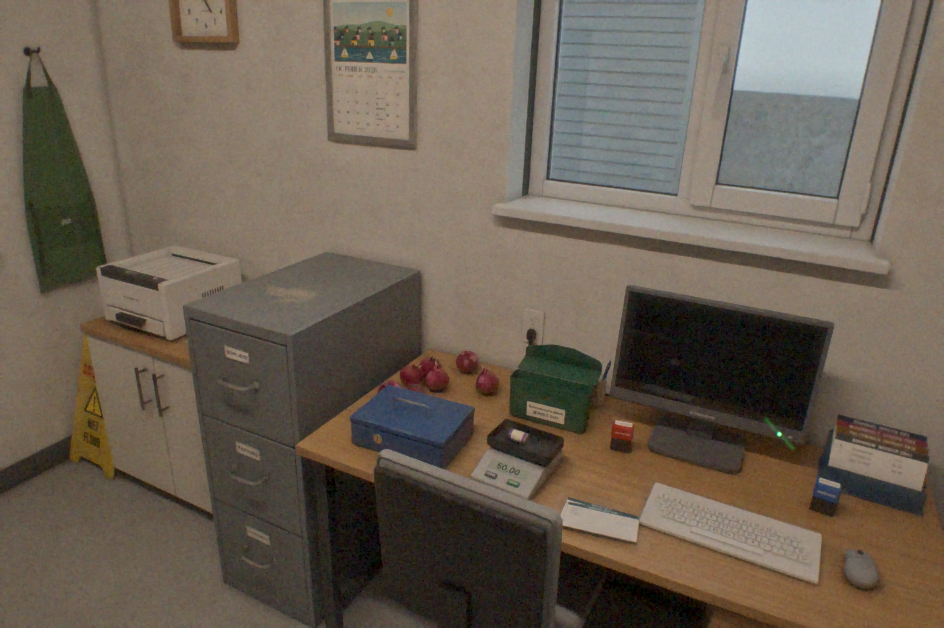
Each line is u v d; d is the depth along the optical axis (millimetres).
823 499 1446
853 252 1575
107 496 2541
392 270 2132
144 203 2709
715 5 1674
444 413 1662
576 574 1636
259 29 2153
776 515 1452
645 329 1676
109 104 2616
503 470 1521
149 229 2748
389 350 2067
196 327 1779
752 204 1770
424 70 1926
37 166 2380
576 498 1490
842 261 1535
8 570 2146
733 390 1609
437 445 1546
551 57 1915
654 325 1662
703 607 2071
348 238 2263
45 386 2612
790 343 1523
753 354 1567
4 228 2347
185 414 2247
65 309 2628
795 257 1581
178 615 2015
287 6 2074
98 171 2639
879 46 1522
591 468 1603
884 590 1241
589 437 1737
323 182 2235
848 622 1165
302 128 2202
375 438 1619
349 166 2163
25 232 2419
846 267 1536
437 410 1675
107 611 2012
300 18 2066
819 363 1504
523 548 1219
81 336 2716
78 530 2350
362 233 2228
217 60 2279
